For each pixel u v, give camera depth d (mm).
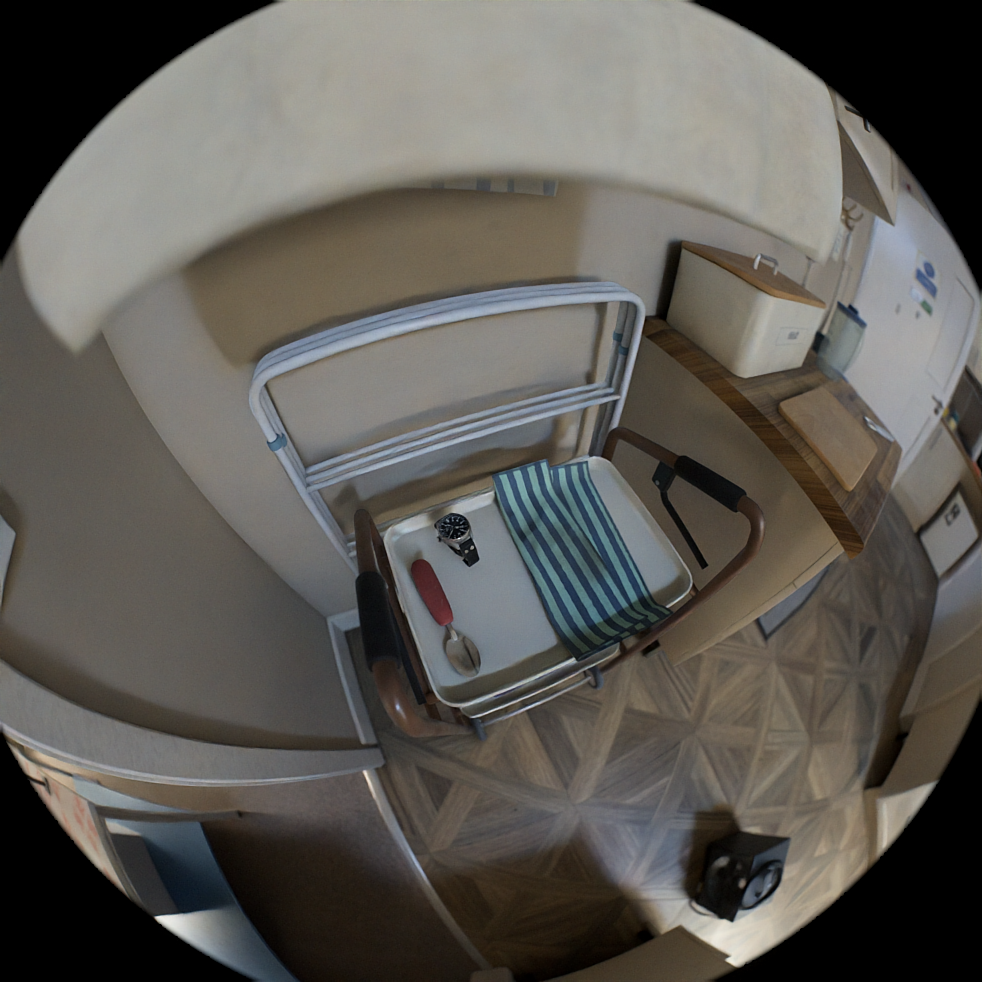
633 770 809
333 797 762
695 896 389
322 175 75
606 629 448
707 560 678
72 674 109
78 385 190
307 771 451
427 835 703
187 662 321
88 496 211
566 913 468
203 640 383
